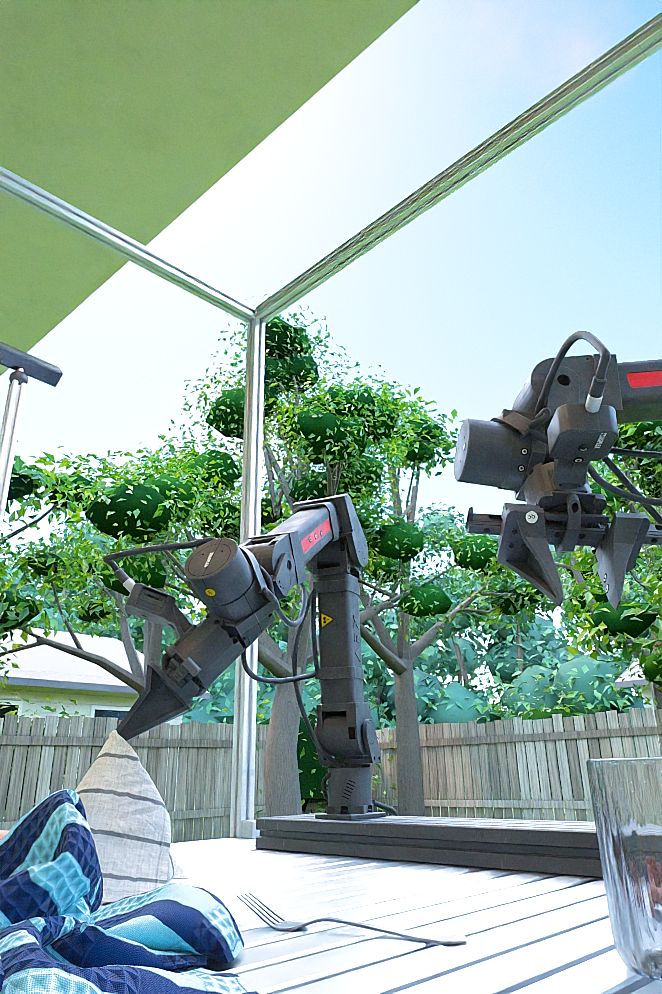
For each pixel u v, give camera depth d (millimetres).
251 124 1899
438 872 709
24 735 7536
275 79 1778
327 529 969
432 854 775
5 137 1920
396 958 384
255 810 9473
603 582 563
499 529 582
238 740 1229
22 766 7436
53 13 1613
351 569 1049
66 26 1641
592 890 583
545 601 12402
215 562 708
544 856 687
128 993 279
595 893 569
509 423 643
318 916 502
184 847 1030
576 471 588
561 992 319
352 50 1711
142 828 624
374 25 1655
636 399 668
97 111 1852
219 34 1667
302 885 645
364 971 360
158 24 1642
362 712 964
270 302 1529
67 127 1895
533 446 630
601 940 413
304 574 851
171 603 724
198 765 9029
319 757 970
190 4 1601
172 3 1598
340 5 1610
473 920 477
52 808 388
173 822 8553
